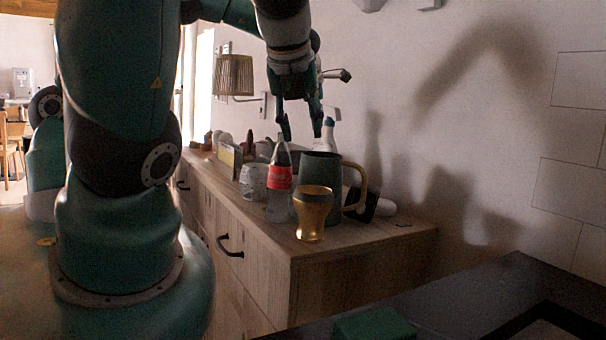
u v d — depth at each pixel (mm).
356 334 369
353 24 1120
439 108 847
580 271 568
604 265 535
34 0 5483
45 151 520
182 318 352
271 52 465
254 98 1878
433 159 873
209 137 1739
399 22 943
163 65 255
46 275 363
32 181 521
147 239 319
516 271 585
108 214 295
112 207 295
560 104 588
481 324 431
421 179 911
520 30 651
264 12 426
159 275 358
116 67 229
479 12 728
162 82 264
